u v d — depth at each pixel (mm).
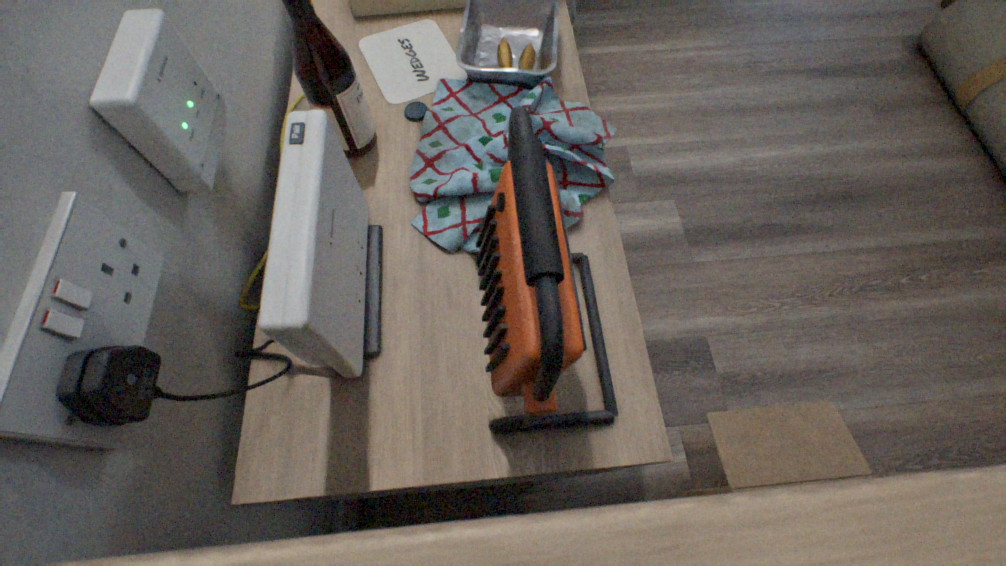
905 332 930
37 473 257
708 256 1002
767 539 114
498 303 337
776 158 1119
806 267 992
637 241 1016
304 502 605
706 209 1054
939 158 1122
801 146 1135
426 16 681
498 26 663
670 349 912
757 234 1026
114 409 274
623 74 1237
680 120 1169
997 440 842
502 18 656
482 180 494
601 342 457
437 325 475
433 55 644
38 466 258
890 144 1140
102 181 318
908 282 978
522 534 114
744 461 652
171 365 372
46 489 261
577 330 277
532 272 231
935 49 1207
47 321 257
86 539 284
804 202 1064
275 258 327
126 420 285
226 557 112
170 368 371
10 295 250
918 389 881
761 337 924
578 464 419
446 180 530
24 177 263
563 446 426
